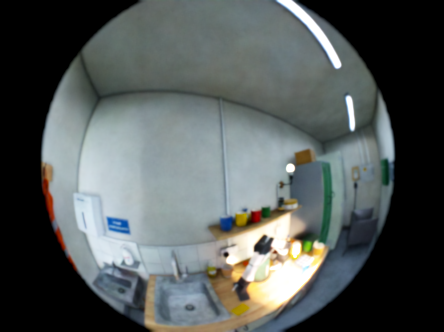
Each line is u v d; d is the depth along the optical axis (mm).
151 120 723
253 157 1002
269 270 516
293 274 380
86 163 431
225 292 375
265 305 190
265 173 1024
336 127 1240
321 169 765
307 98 825
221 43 421
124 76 474
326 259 691
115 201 516
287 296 196
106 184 505
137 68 465
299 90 750
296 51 353
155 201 640
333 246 817
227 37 372
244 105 1112
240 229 639
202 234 705
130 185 590
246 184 919
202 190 776
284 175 1138
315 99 794
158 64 507
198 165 800
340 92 490
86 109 368
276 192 1041
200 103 910
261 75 683
